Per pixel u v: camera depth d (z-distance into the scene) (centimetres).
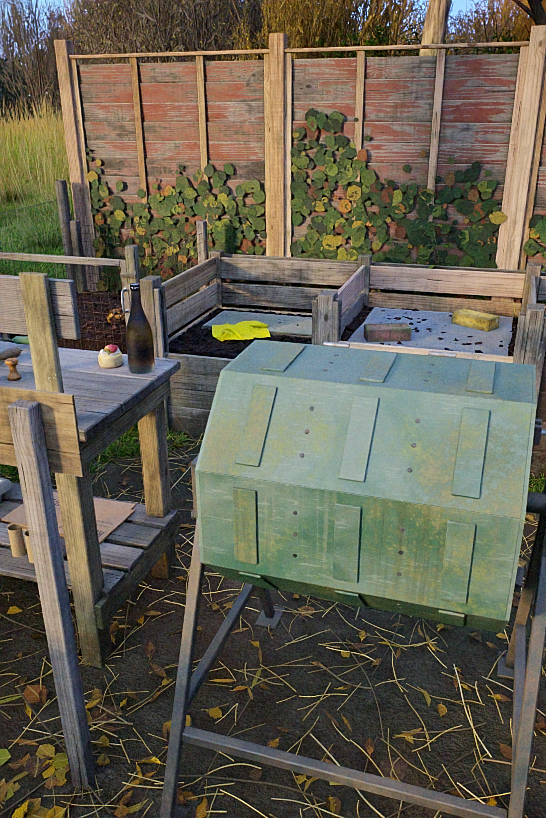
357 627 237.0
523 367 152.0
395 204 400.6
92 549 206.0
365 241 414.1
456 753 191.1
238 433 145.6
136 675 218.1
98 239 467.0
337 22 1400.0
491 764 187.9
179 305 383.7
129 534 241.0
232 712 204.6
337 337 328.0
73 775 181.2
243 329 385.6
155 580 261.1
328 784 182.8
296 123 401.9
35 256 366.0
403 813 175.2
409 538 135.5
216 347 369.0
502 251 393.4
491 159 379.1
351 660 223.1
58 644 163.4
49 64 3669.0
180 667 170.8
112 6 1531.1
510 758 189.2
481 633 233.8
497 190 383.8
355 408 141.3
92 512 203.5
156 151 434.1
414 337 350.5
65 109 437.4
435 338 348.7
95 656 219.1
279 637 232.9
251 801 178.6
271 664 221.8
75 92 433.6
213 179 427.3
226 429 146.6
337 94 389.8
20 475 146.6
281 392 146.9
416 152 389.0
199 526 150.2
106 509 254.0
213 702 208.0
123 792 181.2
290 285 438.9
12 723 201.7
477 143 378.0
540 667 148.2
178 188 436.6
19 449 143.9
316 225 419.0
